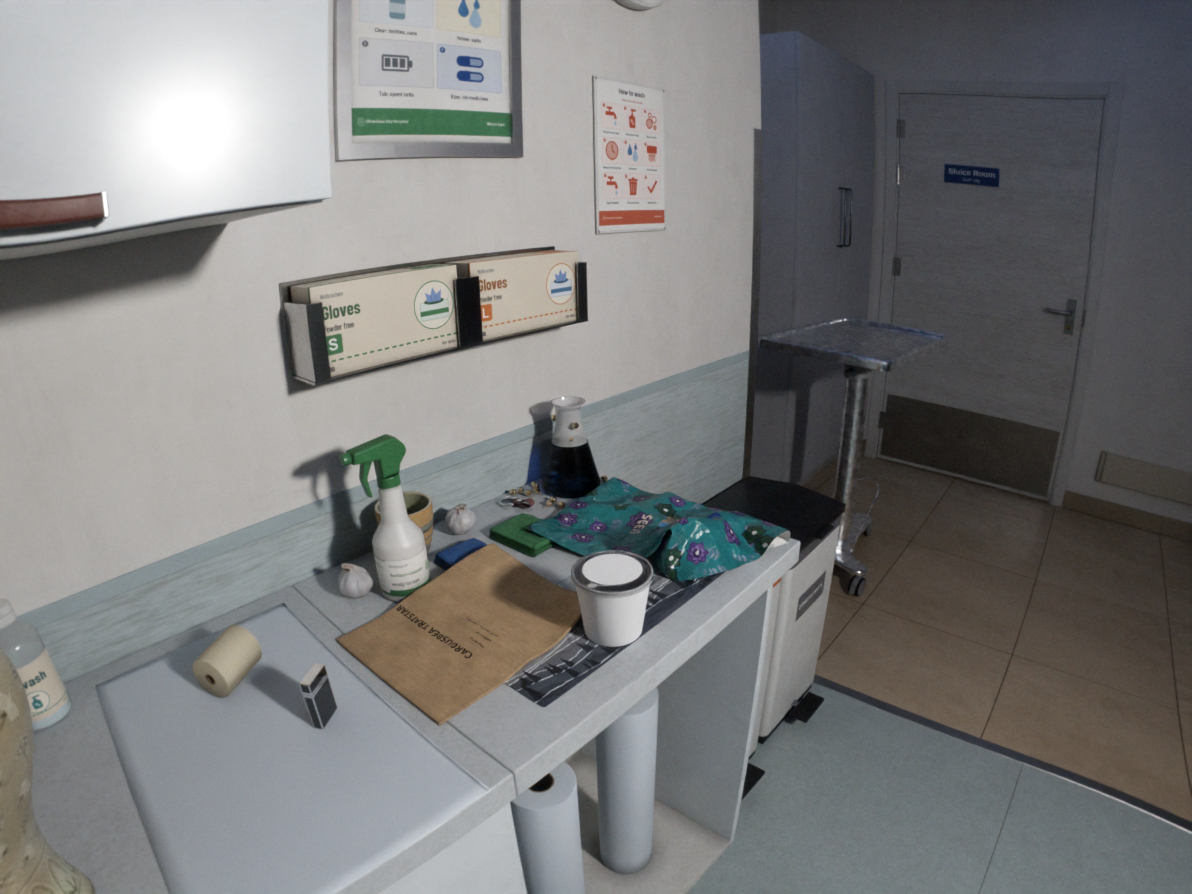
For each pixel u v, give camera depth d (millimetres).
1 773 316
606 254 1256
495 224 1039
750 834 1428
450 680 710
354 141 809
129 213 383
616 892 1180
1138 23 2132
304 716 643
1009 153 2669
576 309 1122
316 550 924
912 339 2357
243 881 437
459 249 999
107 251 603
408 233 922
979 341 3086
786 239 2663
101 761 538
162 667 694
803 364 2907
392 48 803
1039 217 2674
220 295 732
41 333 566
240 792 530
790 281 2711
